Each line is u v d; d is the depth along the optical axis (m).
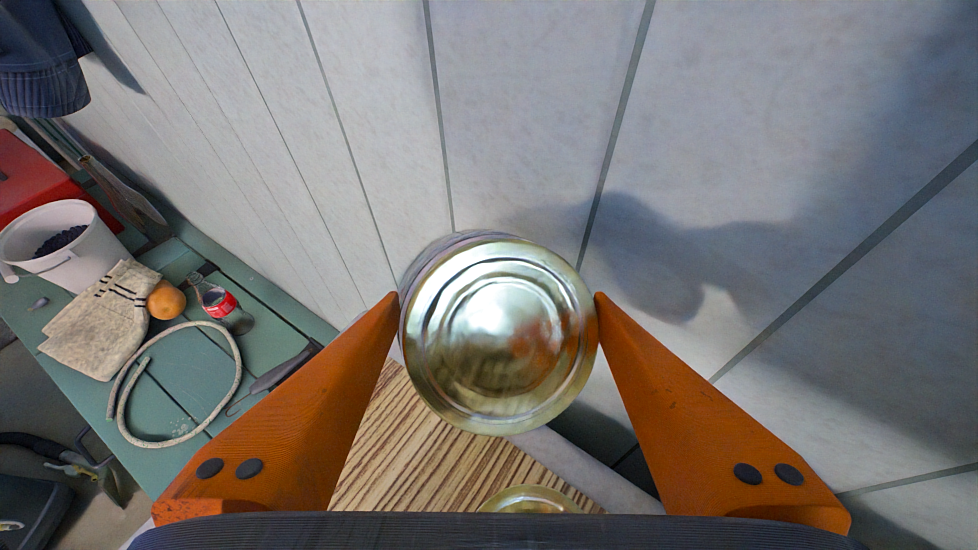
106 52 0.475
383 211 0.334
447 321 0.138
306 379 0.102
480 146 0.213
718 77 0.128
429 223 0.303
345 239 0.434
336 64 0.238
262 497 0.071
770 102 0.125
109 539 1.007
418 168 0.262
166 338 0.821
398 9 0.184
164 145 0.620
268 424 0.086
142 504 1.052
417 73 0.204
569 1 0.139
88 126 0.919
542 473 0.304
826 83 0.114
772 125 0.129
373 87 0.232
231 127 0.408
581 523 0.057
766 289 0.171
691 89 0.135
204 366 0.783
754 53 0.119
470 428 0.142
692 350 0.226
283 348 0.803
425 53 0.193
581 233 0.215
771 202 0.145
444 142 0.231
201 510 0.071
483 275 0.139
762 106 0.127
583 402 0.361
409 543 0.055
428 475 0.305
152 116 0.548
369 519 0.058
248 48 0.283
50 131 1.572
